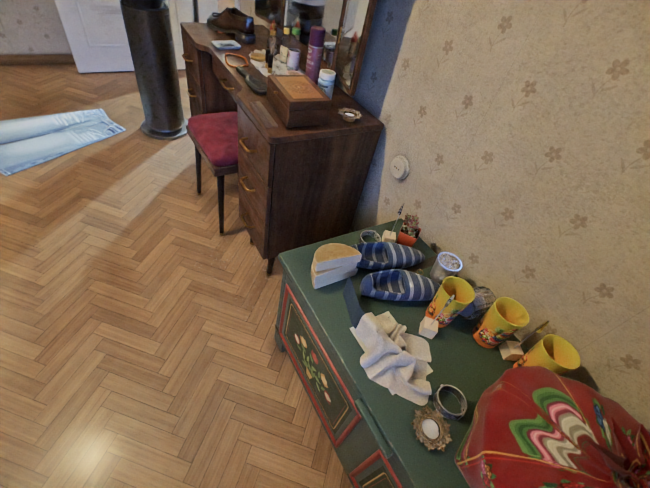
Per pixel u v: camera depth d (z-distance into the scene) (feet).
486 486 1.807
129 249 4.929
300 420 3.684
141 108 7.794
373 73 3.827
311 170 3.757
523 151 2.604
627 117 2.026
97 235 5.015
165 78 6.342
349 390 2.638
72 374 3.643
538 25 2.306
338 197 4.332
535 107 2.452
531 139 2.531
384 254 3.319
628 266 2.208
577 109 2.233
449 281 2.744
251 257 5.191
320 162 3.738
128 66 8.927
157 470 3.182
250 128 3.612
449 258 3.157
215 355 4.036
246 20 4.758
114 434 3.326
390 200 4.130
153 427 3.420
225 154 4.431
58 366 3.677
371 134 3.819
